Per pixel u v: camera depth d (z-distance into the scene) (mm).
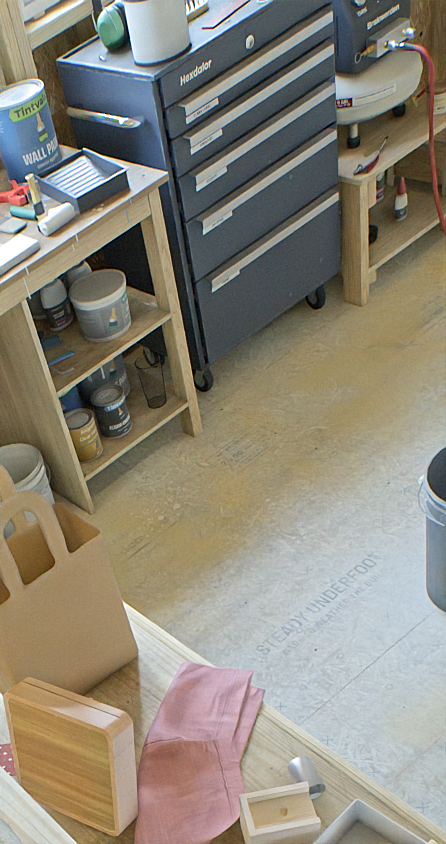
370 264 3121
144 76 2336
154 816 1119
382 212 3289
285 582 2551
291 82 2561
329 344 3124
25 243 2307
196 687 1230
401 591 2424
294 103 2604
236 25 2369
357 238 3013
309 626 2438
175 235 2651
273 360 3156
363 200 2914
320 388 3001
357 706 2253
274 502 2748
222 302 2862
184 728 1195
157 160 2503
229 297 2868
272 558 2617
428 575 2319
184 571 2681
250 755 1152
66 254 2357
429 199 3257
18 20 2475
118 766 1044
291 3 2428
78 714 1034
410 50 2696
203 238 2681
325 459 2798
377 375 2960
